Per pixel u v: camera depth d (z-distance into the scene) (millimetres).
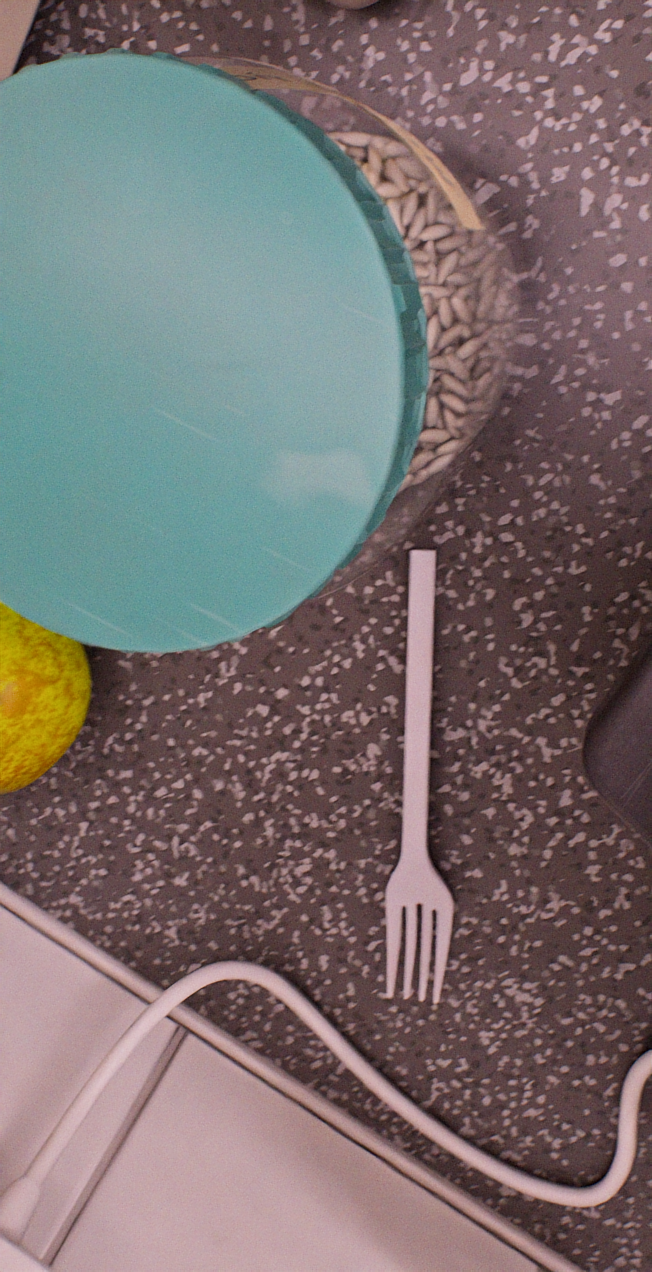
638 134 300
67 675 351
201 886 401
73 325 177
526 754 357
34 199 173
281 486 177
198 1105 390
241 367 173
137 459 181
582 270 313
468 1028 391
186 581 185
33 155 171
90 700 391
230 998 412
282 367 171
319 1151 400
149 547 185
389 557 350
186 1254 342
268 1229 363
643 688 214
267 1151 389
